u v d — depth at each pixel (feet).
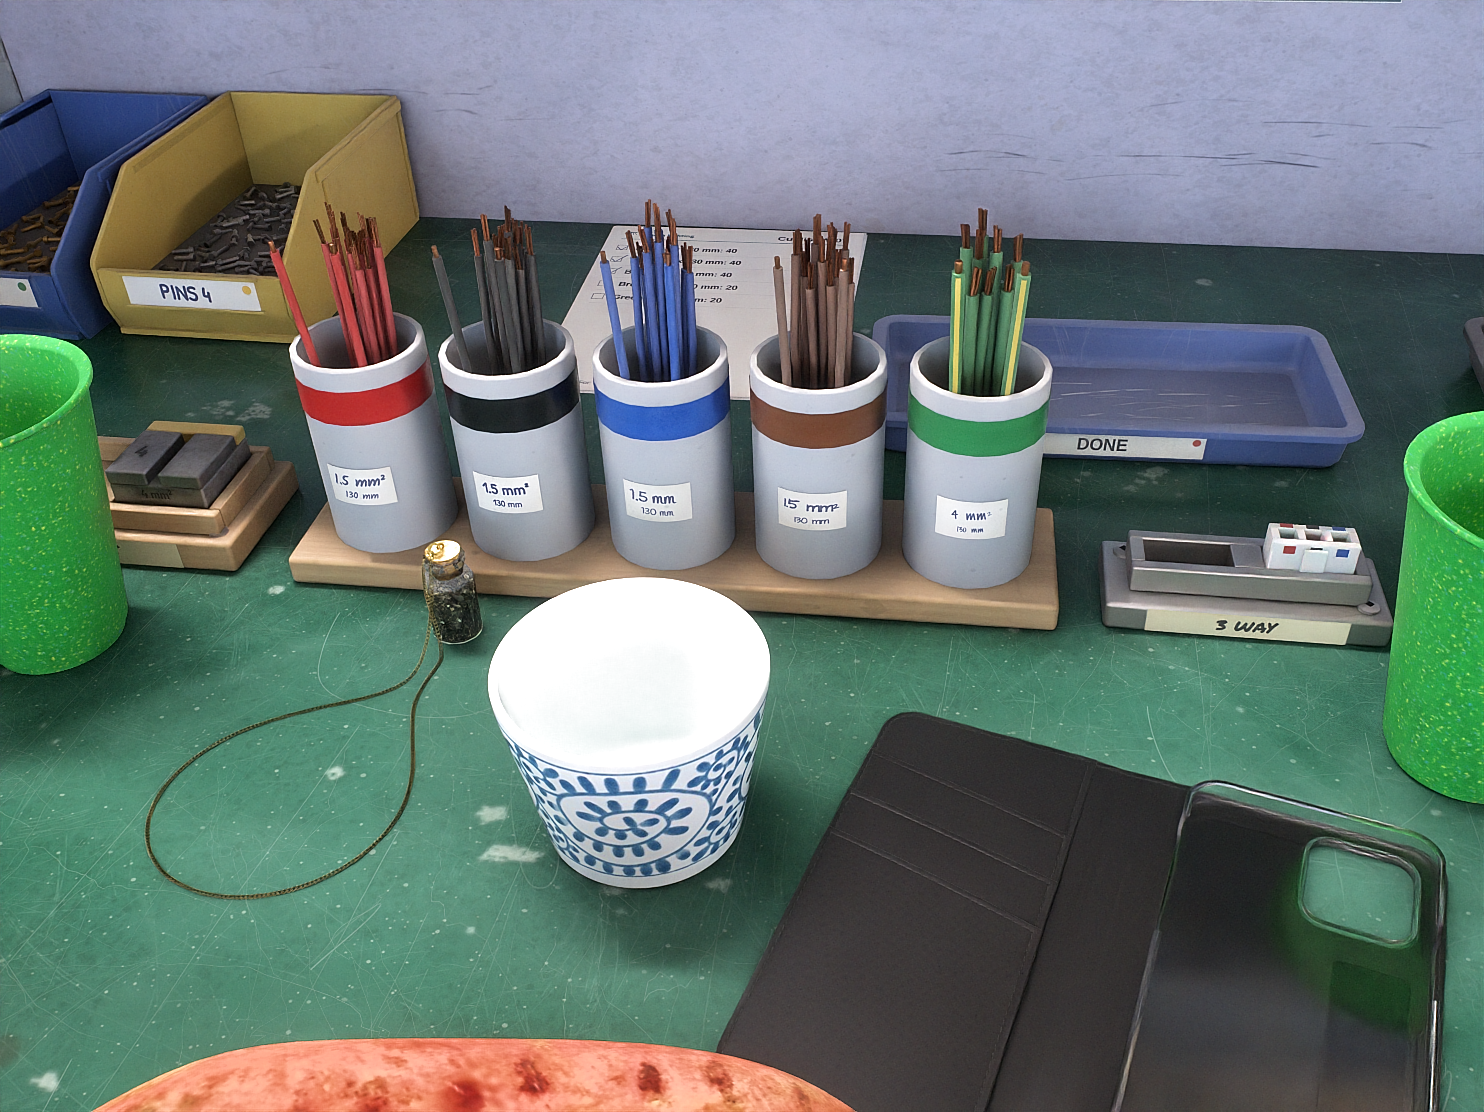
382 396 1.613
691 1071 0.969
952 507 1.581
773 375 1.646
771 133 2.497
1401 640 1.366
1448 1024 1.200
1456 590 1.250
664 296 1.585
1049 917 1.295
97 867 1.390
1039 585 1.648
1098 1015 1.208
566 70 2.485
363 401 1.608
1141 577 1.619
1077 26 2.303
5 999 1.266
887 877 1.323
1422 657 1.332
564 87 2.505
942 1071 1.157
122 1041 1.227
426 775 1.480
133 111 2.618
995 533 1.598
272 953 1.298
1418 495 1.251
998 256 1.514
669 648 1.431
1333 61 2.274
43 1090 1.190
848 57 2.393
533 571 1.701
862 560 1.678
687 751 1.203
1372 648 1.598
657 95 2.487
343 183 2.364
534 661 1.372
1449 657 1.297
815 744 1.499
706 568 1.695
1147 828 1.378
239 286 2.213
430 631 1.675
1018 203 2.504
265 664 1.635
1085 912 1.298
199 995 1.263
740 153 2.529
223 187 2.597
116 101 2.613
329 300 2.348
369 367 1.591
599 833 1.274
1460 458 1.366
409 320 1.684
